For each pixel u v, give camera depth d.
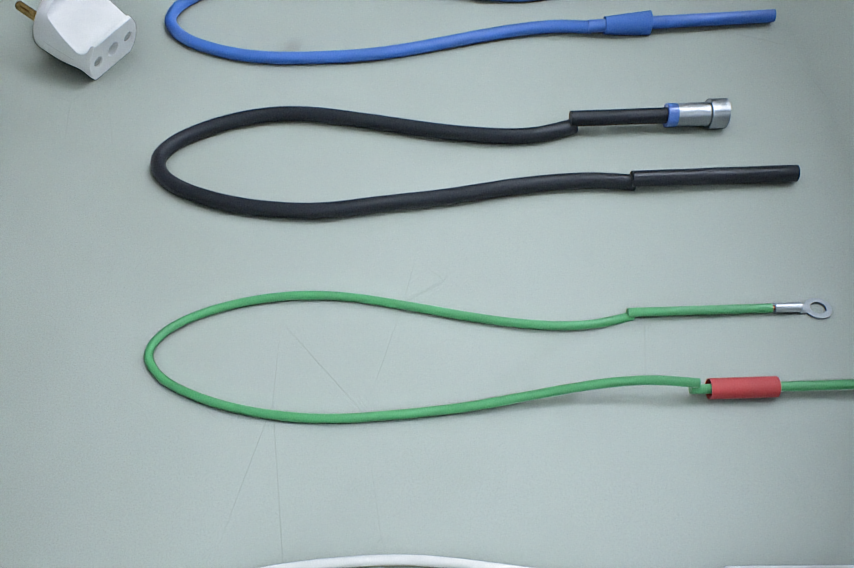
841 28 0.434
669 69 0.429
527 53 0.445
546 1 0.466
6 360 0.369
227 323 0.369
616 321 0.350
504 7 0.467
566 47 0.445
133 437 0.343
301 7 0.483
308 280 0.378
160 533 0.320
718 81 0.422
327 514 0.318
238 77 0.455
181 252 0.393
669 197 0.385
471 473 0.322
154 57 0.470
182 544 0.317
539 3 0.466
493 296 0.364
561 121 0.407
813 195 0.378
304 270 0.381
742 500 0.307
